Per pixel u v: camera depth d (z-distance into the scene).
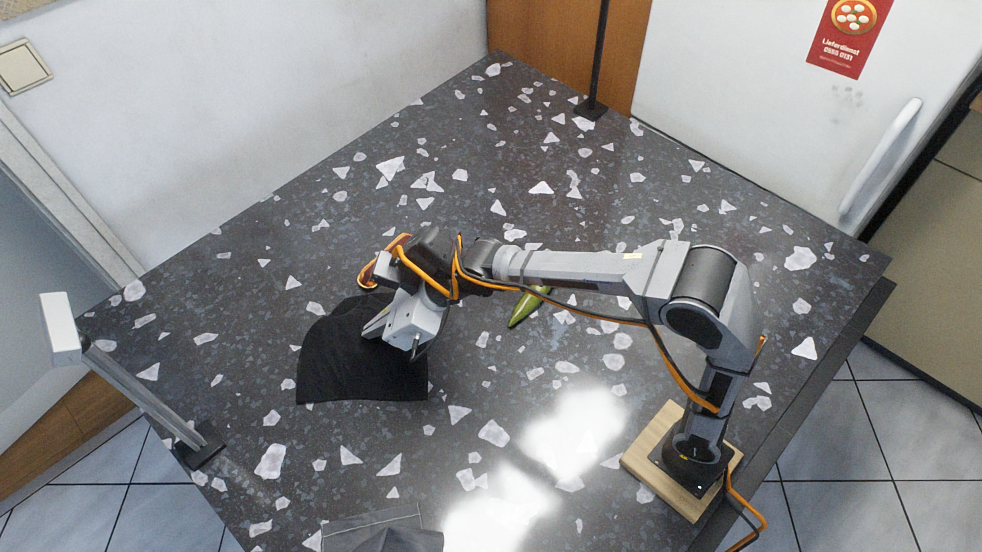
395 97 1.796
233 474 0.928
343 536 0.869
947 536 1.551
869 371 1.831
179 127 1.364
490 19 1.848
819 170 1.237
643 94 1.458
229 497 0.908
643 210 1.227
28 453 1.744
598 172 1.295
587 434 0.952
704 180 1.273
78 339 0.639
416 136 1.378
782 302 1.088
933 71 0.980
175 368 1.040
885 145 1.058
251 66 1.404
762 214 1.213
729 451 0.826
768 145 1.289
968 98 1.544
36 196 1.214
